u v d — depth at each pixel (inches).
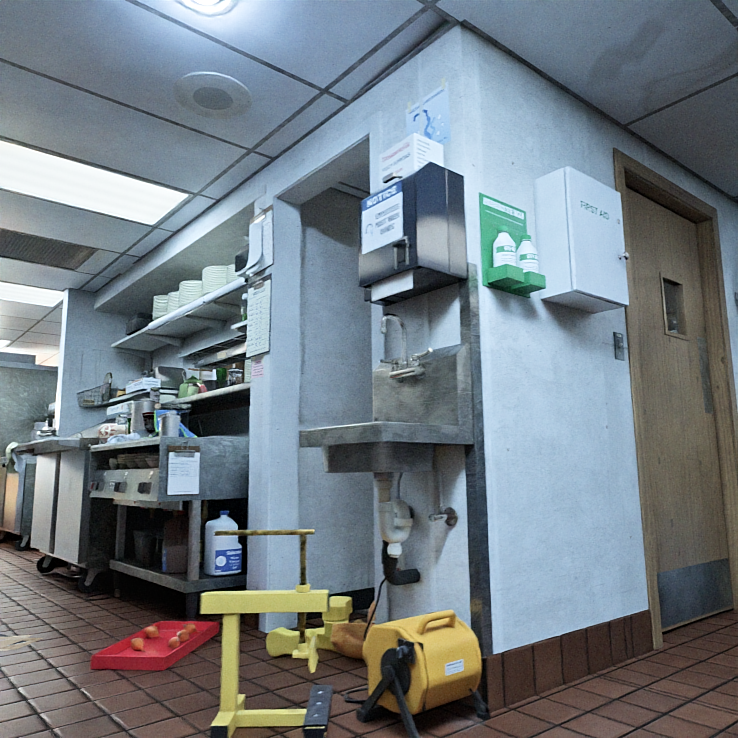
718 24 87.40
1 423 277.25
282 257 120.81
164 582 119.81
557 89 100.58
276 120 109.33
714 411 129.80
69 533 151.69
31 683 84.24
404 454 71.63
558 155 98.20
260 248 122.39
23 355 286.31
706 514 121.06
